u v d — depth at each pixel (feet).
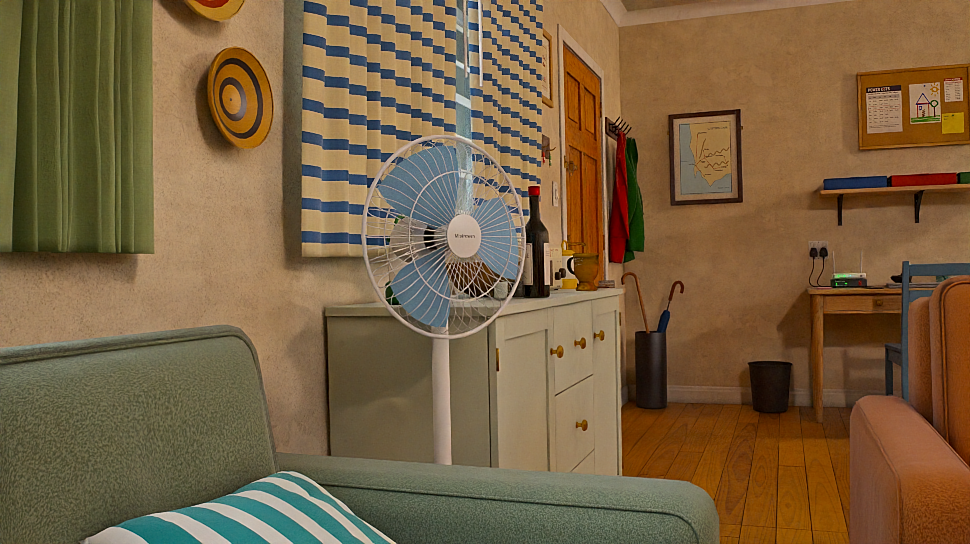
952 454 4.017
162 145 4.595
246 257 5.314
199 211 4.887
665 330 16.772
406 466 4.029
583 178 14.345
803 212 16.497
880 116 15.900
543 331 6.902
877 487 4.024
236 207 5.224
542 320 6.789
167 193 4.629
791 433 13.870
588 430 8.290
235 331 3.816
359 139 6.198
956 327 5.085
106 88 3.821
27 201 3.475
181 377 3.253
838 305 14.560
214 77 4.864
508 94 9.434
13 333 3.659
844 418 15.064
